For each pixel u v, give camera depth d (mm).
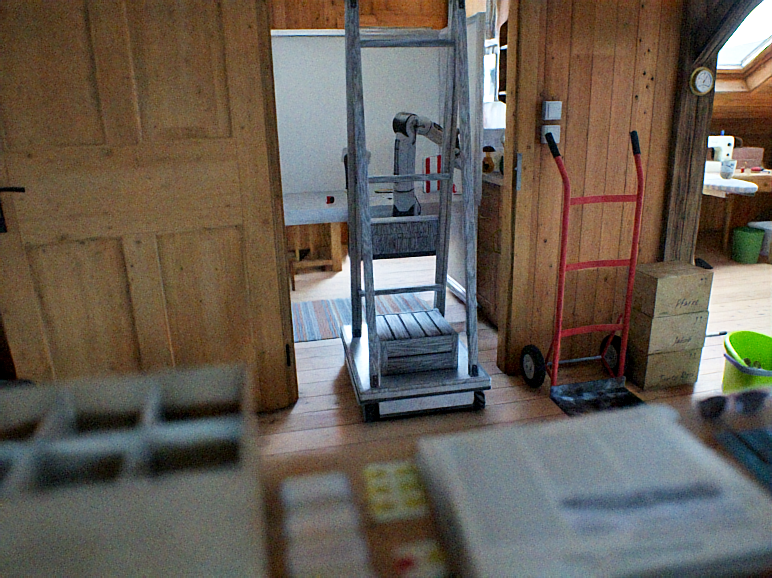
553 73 2356
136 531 483
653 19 2376
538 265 2606
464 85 2177
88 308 2084
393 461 809
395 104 3398
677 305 2442
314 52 3216
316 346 3138
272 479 774
